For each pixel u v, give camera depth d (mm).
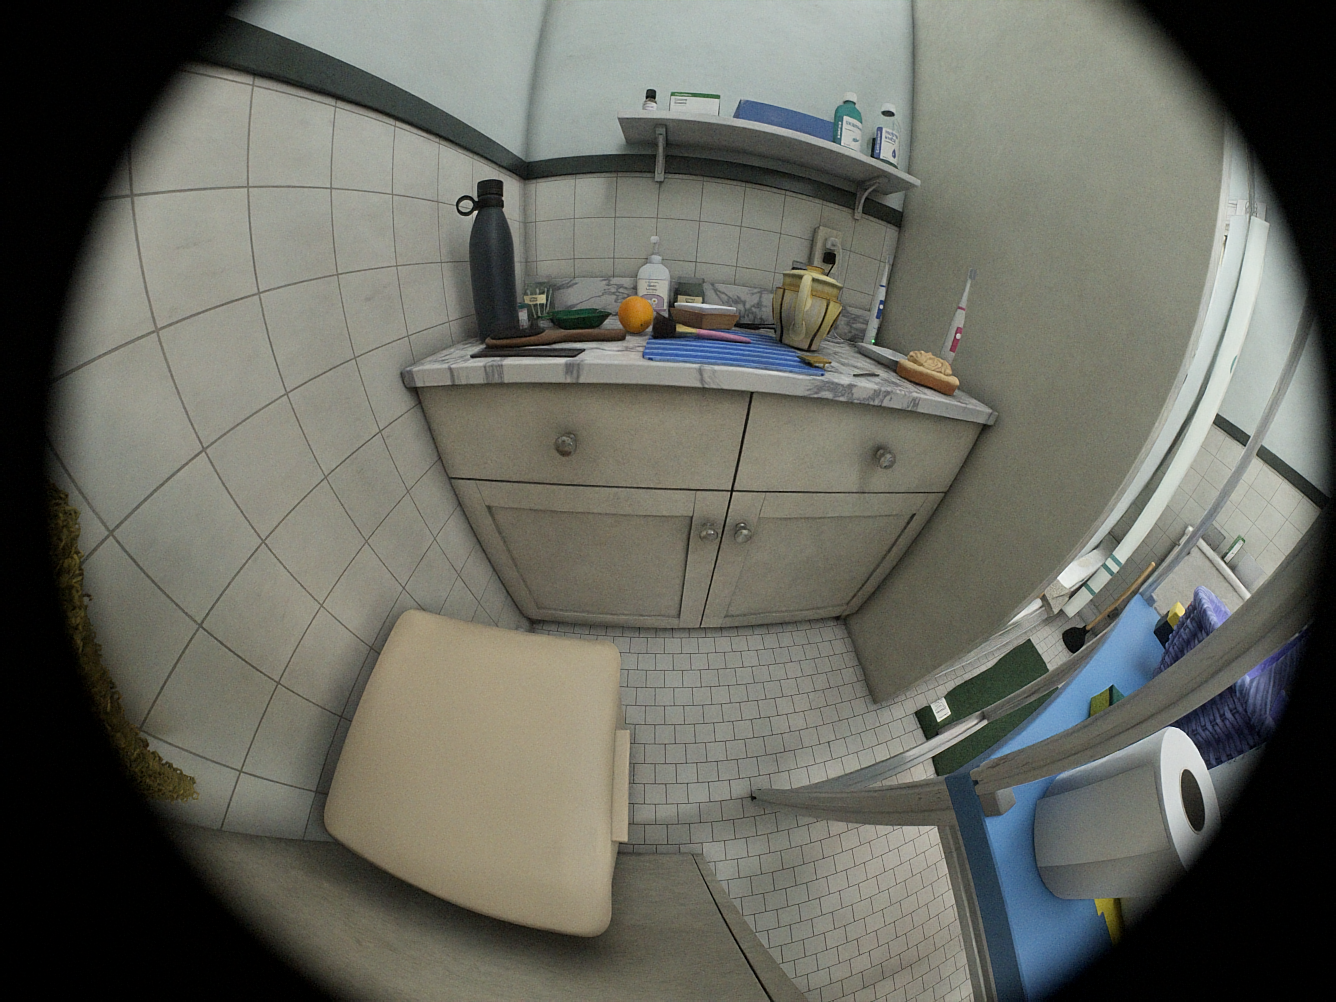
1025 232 261
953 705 575
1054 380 282
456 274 399
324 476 202
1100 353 187
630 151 508
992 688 580
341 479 229
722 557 600
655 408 406
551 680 262
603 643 316
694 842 366
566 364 343
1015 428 372
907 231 579
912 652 564
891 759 376
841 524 579
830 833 357
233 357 74
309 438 180
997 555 394
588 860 118
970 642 409
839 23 235
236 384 83
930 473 505
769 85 398
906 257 609
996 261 349
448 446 417
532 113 408
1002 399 398
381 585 281
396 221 230
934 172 417
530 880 88
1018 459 366
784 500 517
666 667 753
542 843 122
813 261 664
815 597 751
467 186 341
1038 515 316
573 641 309
